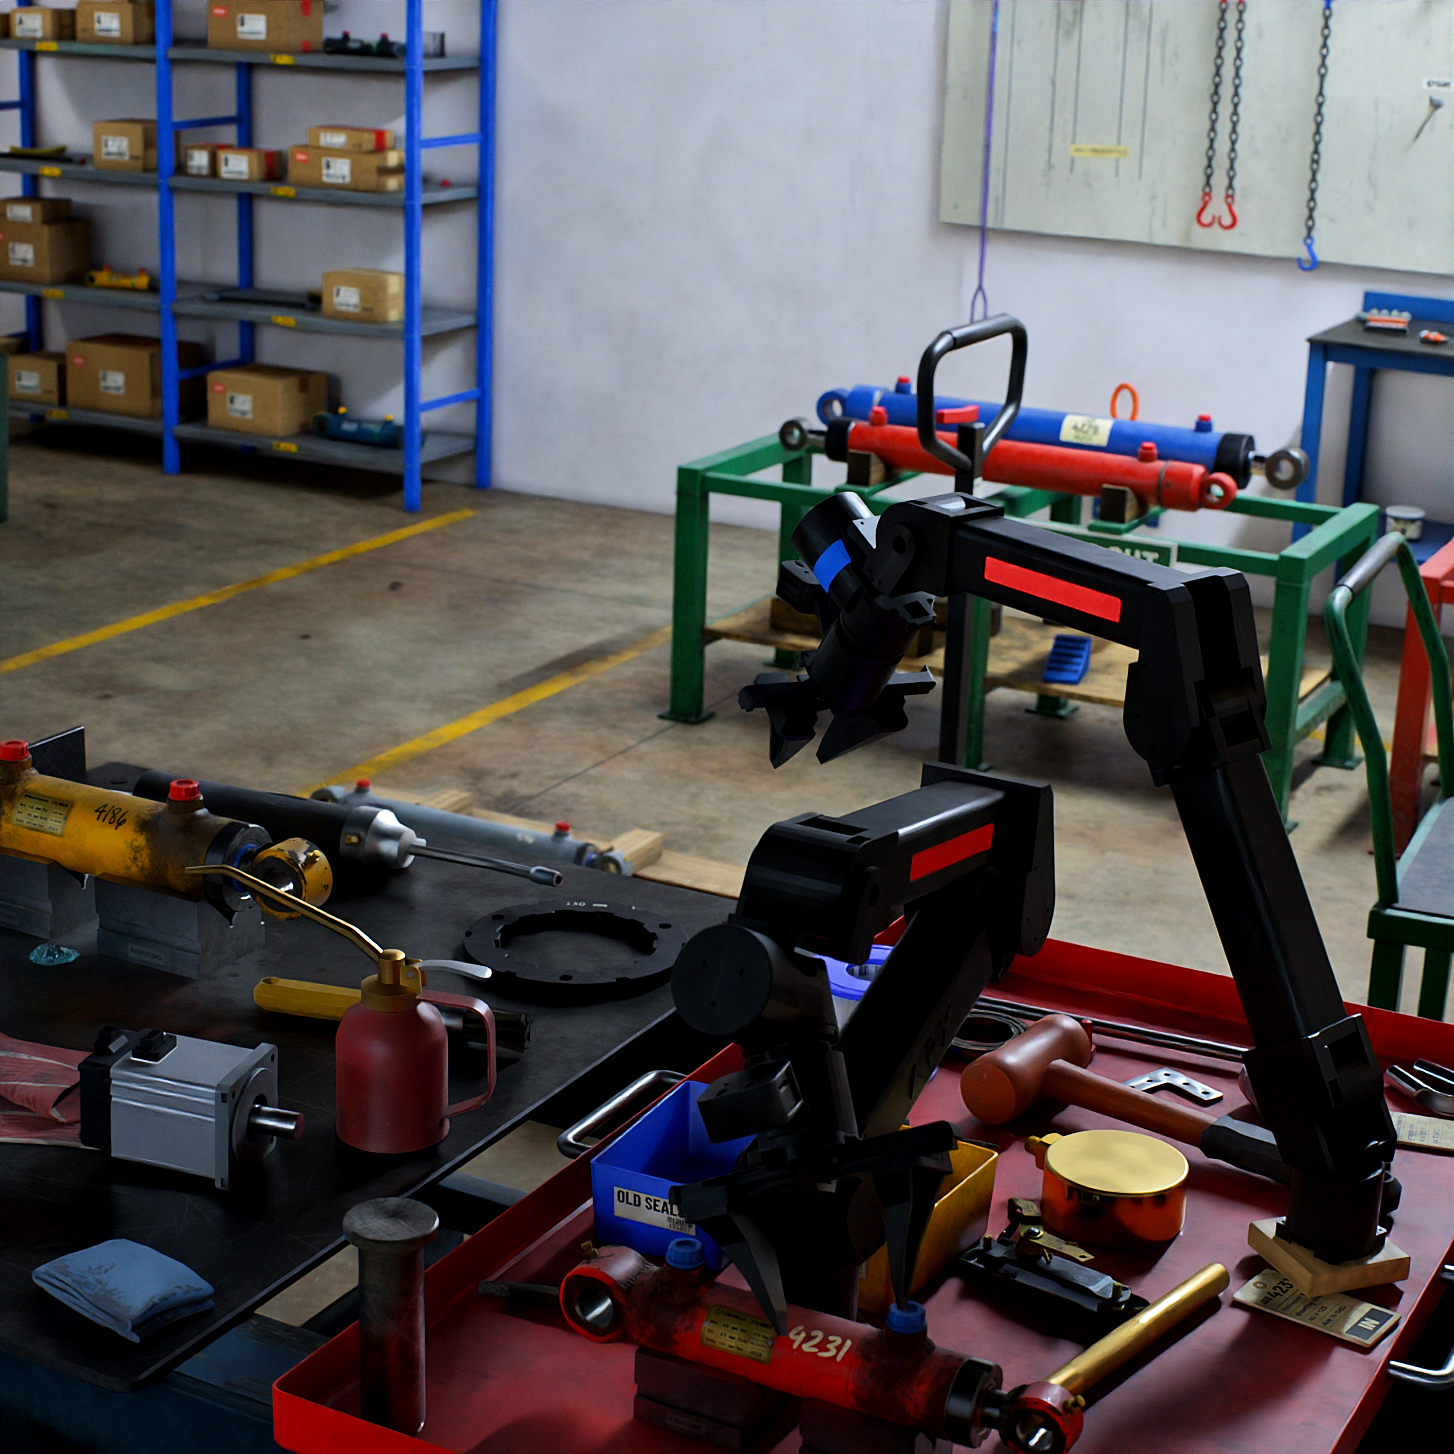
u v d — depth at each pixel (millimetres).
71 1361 1601
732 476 6086
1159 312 7409
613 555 7789
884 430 5982
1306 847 5560
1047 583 1823
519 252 8339
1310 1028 1732
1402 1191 1897
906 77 7588
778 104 7797
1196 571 7548
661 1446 1555
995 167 7482
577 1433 1565
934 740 6185
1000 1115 1968
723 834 5521
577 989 2159
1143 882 5330
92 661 6572
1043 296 7559
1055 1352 1671
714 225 7995
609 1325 1587
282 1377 1541
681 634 6214
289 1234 1767
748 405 8093
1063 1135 1971
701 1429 1558
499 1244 1746
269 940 2259
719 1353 1544
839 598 1968
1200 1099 2031
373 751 5967
